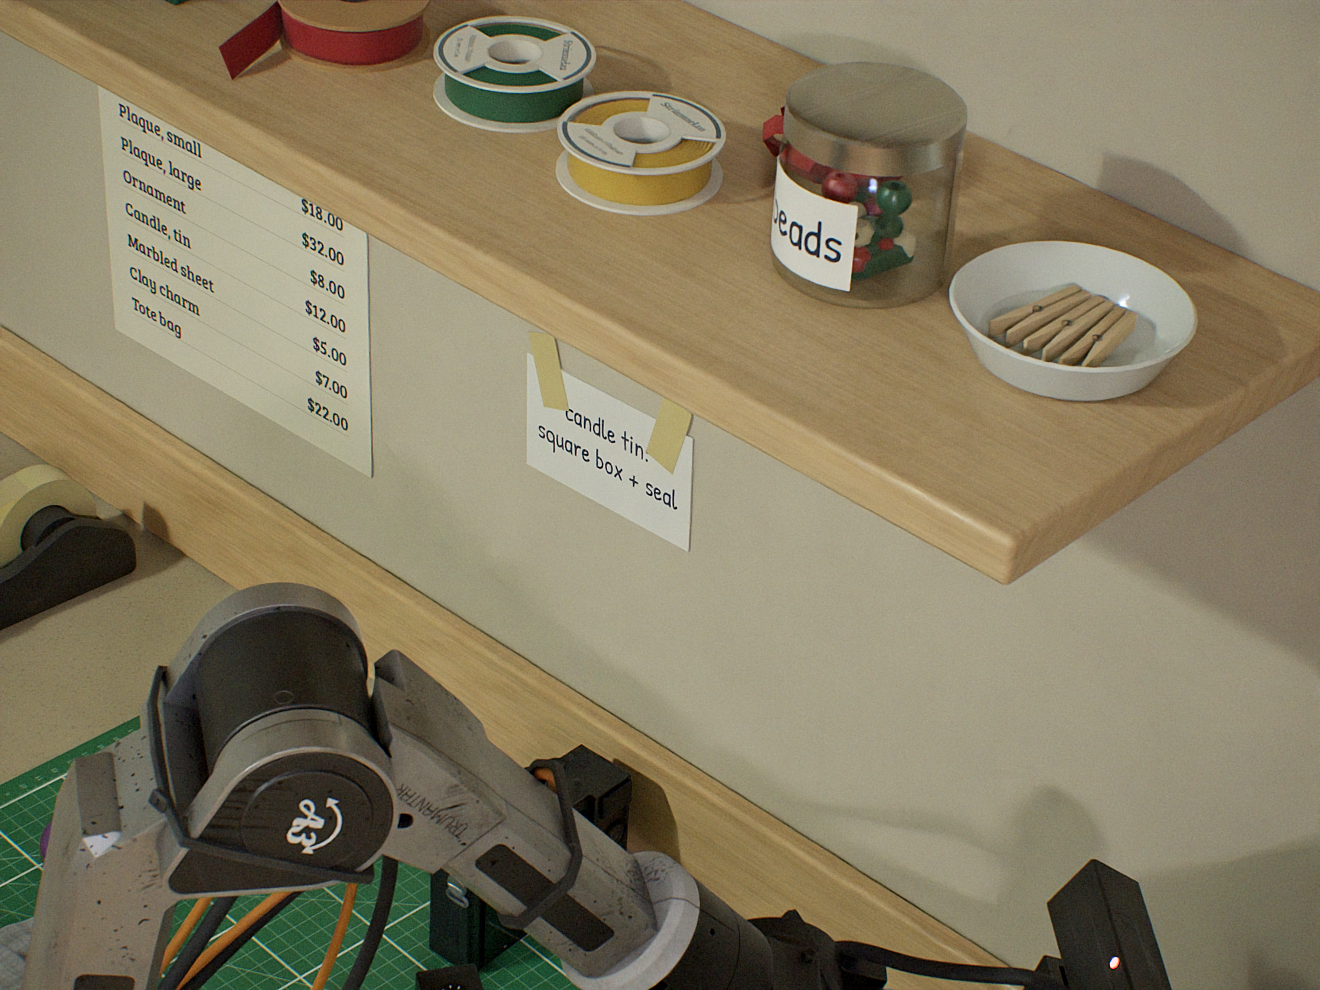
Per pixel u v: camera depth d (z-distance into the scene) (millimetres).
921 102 1135
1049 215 1215
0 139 1792
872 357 1123
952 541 1053
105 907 1047
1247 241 1196
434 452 1619
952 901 1475
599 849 1118
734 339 1128
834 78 1148
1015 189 1231
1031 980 1156
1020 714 1391
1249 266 1191
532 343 1524
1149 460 1084
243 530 1751
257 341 1689
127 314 1769
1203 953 1370
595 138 1206
